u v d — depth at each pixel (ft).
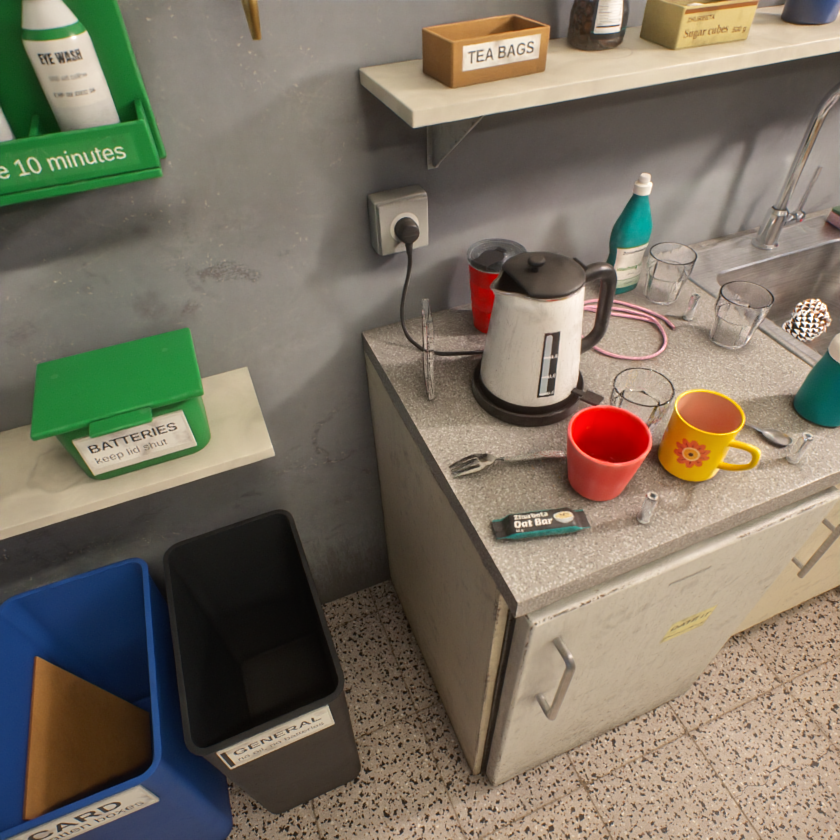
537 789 4.444
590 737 4.506
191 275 2.978
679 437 2.572
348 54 2.589
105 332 3.005
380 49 2.624
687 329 3.507
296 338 3.471
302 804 4.428
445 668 4.280
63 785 3.601
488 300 3.342
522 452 2.862
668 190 3.808
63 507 2.762
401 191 3.048
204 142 2.603
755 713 4.768
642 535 2.505
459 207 3.306
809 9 2.840
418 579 4.259
